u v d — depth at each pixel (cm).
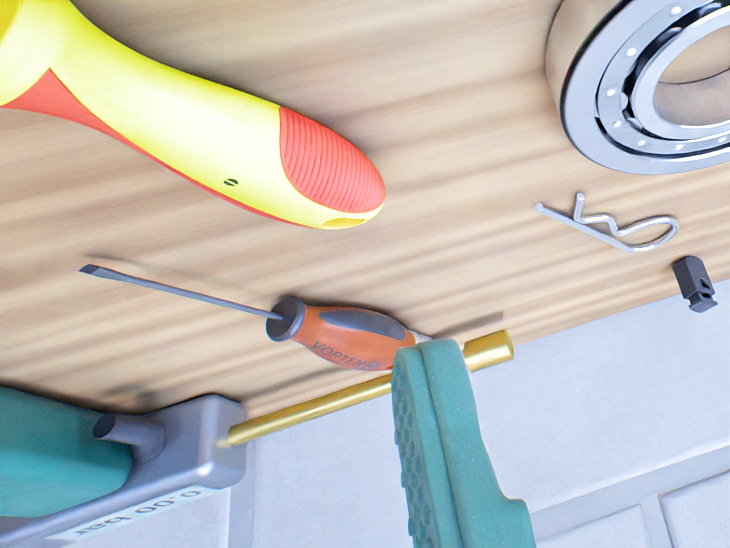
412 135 21.7
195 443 32.4
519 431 40.6
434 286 31.7
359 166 19.5
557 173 26.3
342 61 18.2
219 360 31.3
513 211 27.9
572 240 32.0
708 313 43.6
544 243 31.4
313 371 35.9
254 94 18.3
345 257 26.9
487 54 19.5
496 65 20.0
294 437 41.3
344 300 30.1
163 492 31.8
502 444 40.3
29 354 26.1
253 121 16.8
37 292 23.0
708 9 17.9
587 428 40.4
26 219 19.9
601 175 27.5
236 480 33.9
